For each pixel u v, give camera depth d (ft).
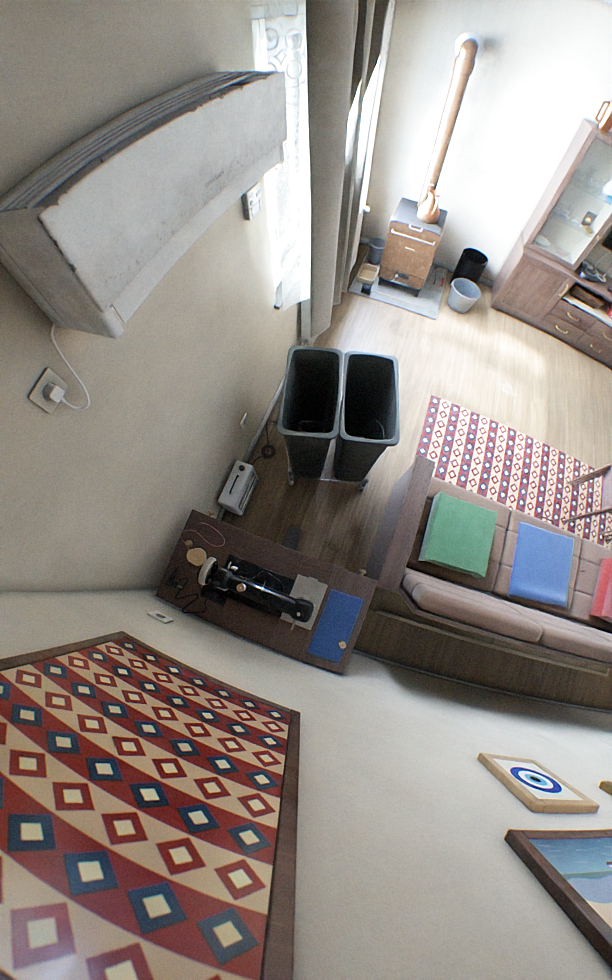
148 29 0.986
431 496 6.103
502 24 2.779
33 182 1.024
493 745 2.693
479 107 4.658
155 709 1.585
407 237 7.370
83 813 0.677
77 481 2.637
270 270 4.788
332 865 0.868
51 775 0.758
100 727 1.185
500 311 9.248
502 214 7.091
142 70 1.186
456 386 8.328
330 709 2.788
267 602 3.670
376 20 1.595
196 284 3.202
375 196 8.200
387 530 5.961
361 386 6.057
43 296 1.505
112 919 0.378
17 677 1.169
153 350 3.029
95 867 0.506
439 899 0.715
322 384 6.127
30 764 0.748
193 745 1.394
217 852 0.751
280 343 6.809
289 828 0.981
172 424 3.969
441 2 2.779
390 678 4.900
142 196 1.324
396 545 5.254
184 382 3.859
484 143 5.456
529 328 9.101
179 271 2.835
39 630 1.840
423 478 5.578
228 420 5.735
